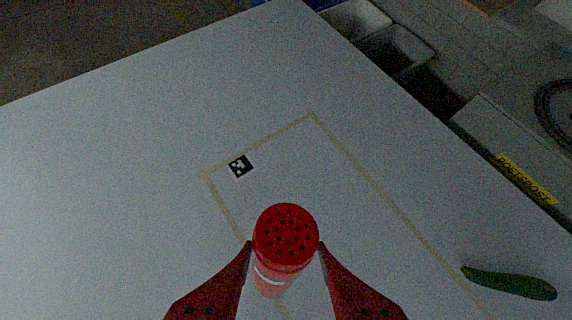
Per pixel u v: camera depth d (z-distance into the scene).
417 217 0.672
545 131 0.707
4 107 0.793
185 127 0.779
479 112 0.804
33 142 0.740
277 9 1.056
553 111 0.740
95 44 2.044
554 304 0.588
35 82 1.848
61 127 0.766
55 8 2.233
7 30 2.088
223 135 0.770
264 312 0.564
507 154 0.794
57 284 0.577
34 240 0.619
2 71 1.887
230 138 0.766
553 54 0.853
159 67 0.889
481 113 0.801
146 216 0.653
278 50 0.945
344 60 0.931
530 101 0.755
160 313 0.558
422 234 0.652
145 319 0.552
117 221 0.645
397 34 1.334
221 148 0.750
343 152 0.755
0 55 1.959
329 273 0.155
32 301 0.561
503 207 0.692
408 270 0.612
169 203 0.670
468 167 0.745
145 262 0.603
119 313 0.556
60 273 0.588
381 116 0.820
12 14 2.180
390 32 1.318
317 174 0.720
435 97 1.389
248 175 0.713
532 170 0.755
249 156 0.740
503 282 0.570
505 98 0.758
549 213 0.774
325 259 0.172
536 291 0.555
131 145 0.745
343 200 0.688
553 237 0.659
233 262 0.166
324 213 0.670
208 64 0.902
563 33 0.857
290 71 0.898
